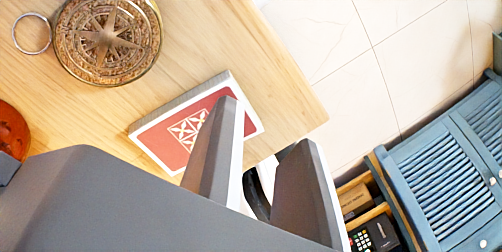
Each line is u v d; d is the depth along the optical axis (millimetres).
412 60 1122
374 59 1103
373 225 1353
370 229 1353
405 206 1231
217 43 197
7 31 158
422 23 990
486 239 853
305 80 228
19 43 167
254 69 215
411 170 1276
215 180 68
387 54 1091
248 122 234
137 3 154
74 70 175
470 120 1150
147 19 161
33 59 178
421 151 1285
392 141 1487
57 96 203
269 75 220
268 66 215
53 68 187
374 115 1328
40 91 197
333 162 1525
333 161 1519
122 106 220
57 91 200
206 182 67
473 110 1158
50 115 214
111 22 158
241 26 190
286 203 99
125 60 178
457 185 1082
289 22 962
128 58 177
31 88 194
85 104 213
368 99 1252
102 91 208
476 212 950
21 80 187
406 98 1278
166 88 216
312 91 237
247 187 511
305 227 82
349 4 926
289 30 984
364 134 1411
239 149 82
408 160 1313
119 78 186
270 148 275
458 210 1020
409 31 1016
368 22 981
